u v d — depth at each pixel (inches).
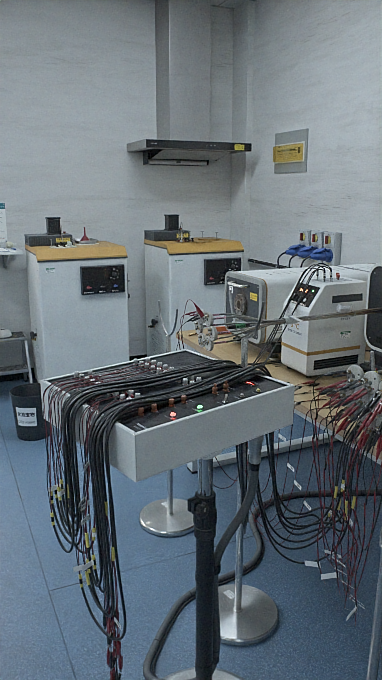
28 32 160.75
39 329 157.15
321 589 85.72
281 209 175.05
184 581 87.66
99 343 160.14
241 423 54.24
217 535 99.66
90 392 53.95
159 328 178.19
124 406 49.62
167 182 188.49
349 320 87.76
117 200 183.00
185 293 169.19
